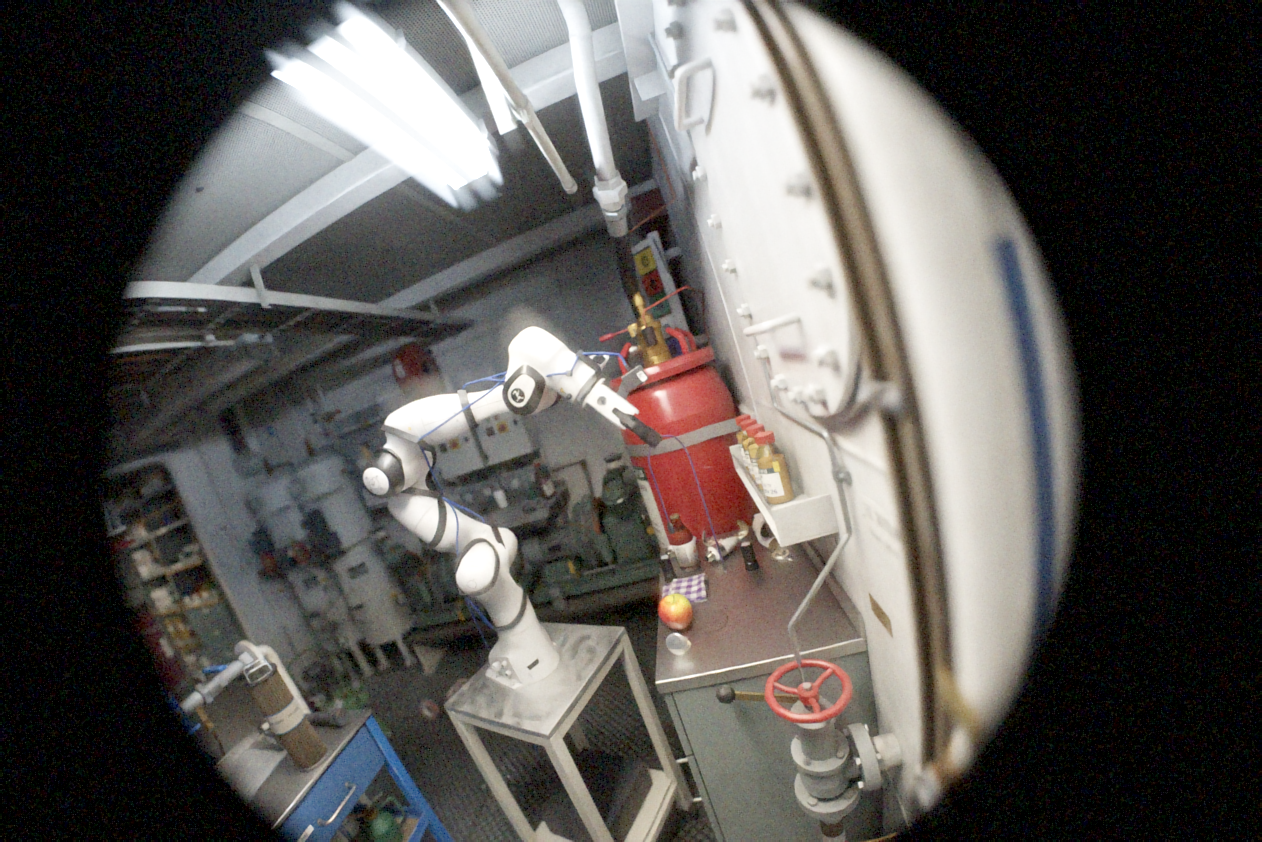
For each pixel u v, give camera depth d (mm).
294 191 1085
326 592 2901
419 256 1898
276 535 2863
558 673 1085
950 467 171
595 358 895
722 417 1365
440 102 720
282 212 1127
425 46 777
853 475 582
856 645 733
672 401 1339
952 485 172
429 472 1117
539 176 1564
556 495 2523
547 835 1194
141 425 1894
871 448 491
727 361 1527
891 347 252
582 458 2795
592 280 2579
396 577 3078
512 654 1075
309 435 3177
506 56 897
